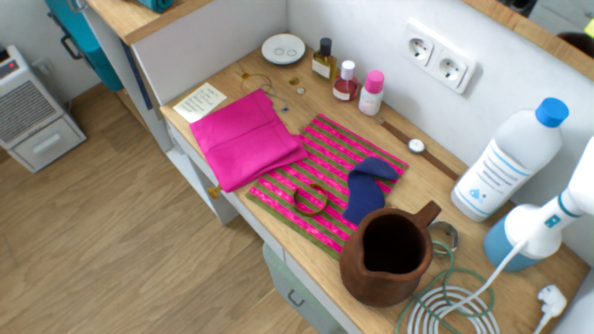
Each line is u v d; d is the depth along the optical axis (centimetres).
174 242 145.9
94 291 135.9
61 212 152.8
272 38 90.9
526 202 67.7
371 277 45.6
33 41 146.5
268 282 137.7
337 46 84.2
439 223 67.1
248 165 73.4
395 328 58.5
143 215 151.9
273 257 99.8
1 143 140.2
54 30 150.0
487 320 58.5
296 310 130.6
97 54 114.3
